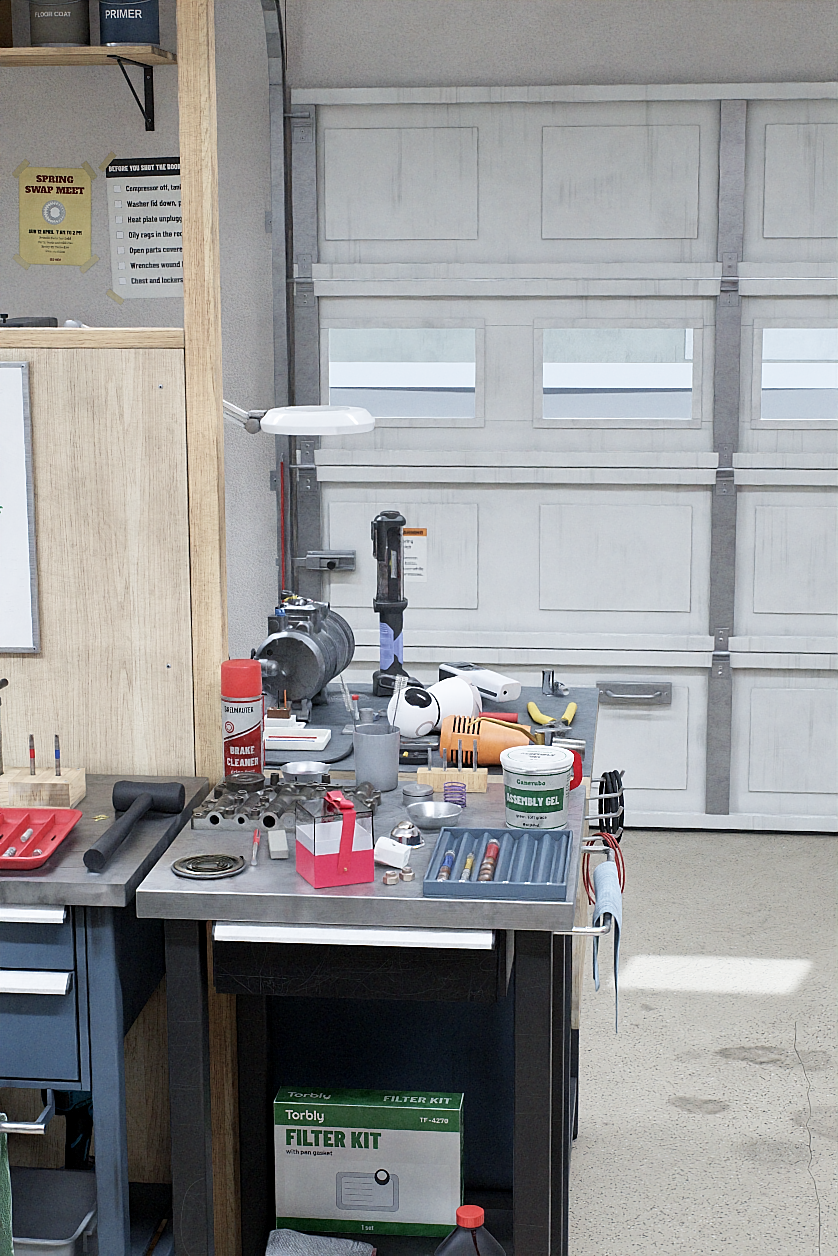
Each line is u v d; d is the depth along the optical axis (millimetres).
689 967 5081
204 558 3342
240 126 6004
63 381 3315
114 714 3411
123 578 3366
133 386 3304
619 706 6171
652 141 5854
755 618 6084
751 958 5140
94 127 6050
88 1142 3368
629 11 5826
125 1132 2980
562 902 2766
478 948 2785
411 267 5965
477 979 2819
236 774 3259
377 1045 3604
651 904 5549
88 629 3388
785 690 6108
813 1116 4236
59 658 3403
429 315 6013
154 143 6040
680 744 6172
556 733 3631
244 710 3294
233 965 2854
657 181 5873
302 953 2840
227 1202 3552
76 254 6125
